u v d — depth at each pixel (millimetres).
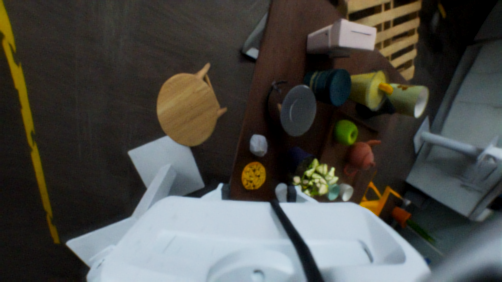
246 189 462
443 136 1949
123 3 742
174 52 897
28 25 638
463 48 1818
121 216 1106
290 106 288
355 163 491
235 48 993
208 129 661
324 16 368
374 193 2129
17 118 726
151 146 1009
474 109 1681
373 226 83
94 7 702
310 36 357
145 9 785
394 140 1878
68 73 746
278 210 100
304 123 310
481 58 1687
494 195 1449
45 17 647
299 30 361
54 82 734
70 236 1023
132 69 853
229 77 1042
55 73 725
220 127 1128
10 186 811
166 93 569
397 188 2367
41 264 1019
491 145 1389
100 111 860
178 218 95
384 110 450
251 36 725
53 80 730
